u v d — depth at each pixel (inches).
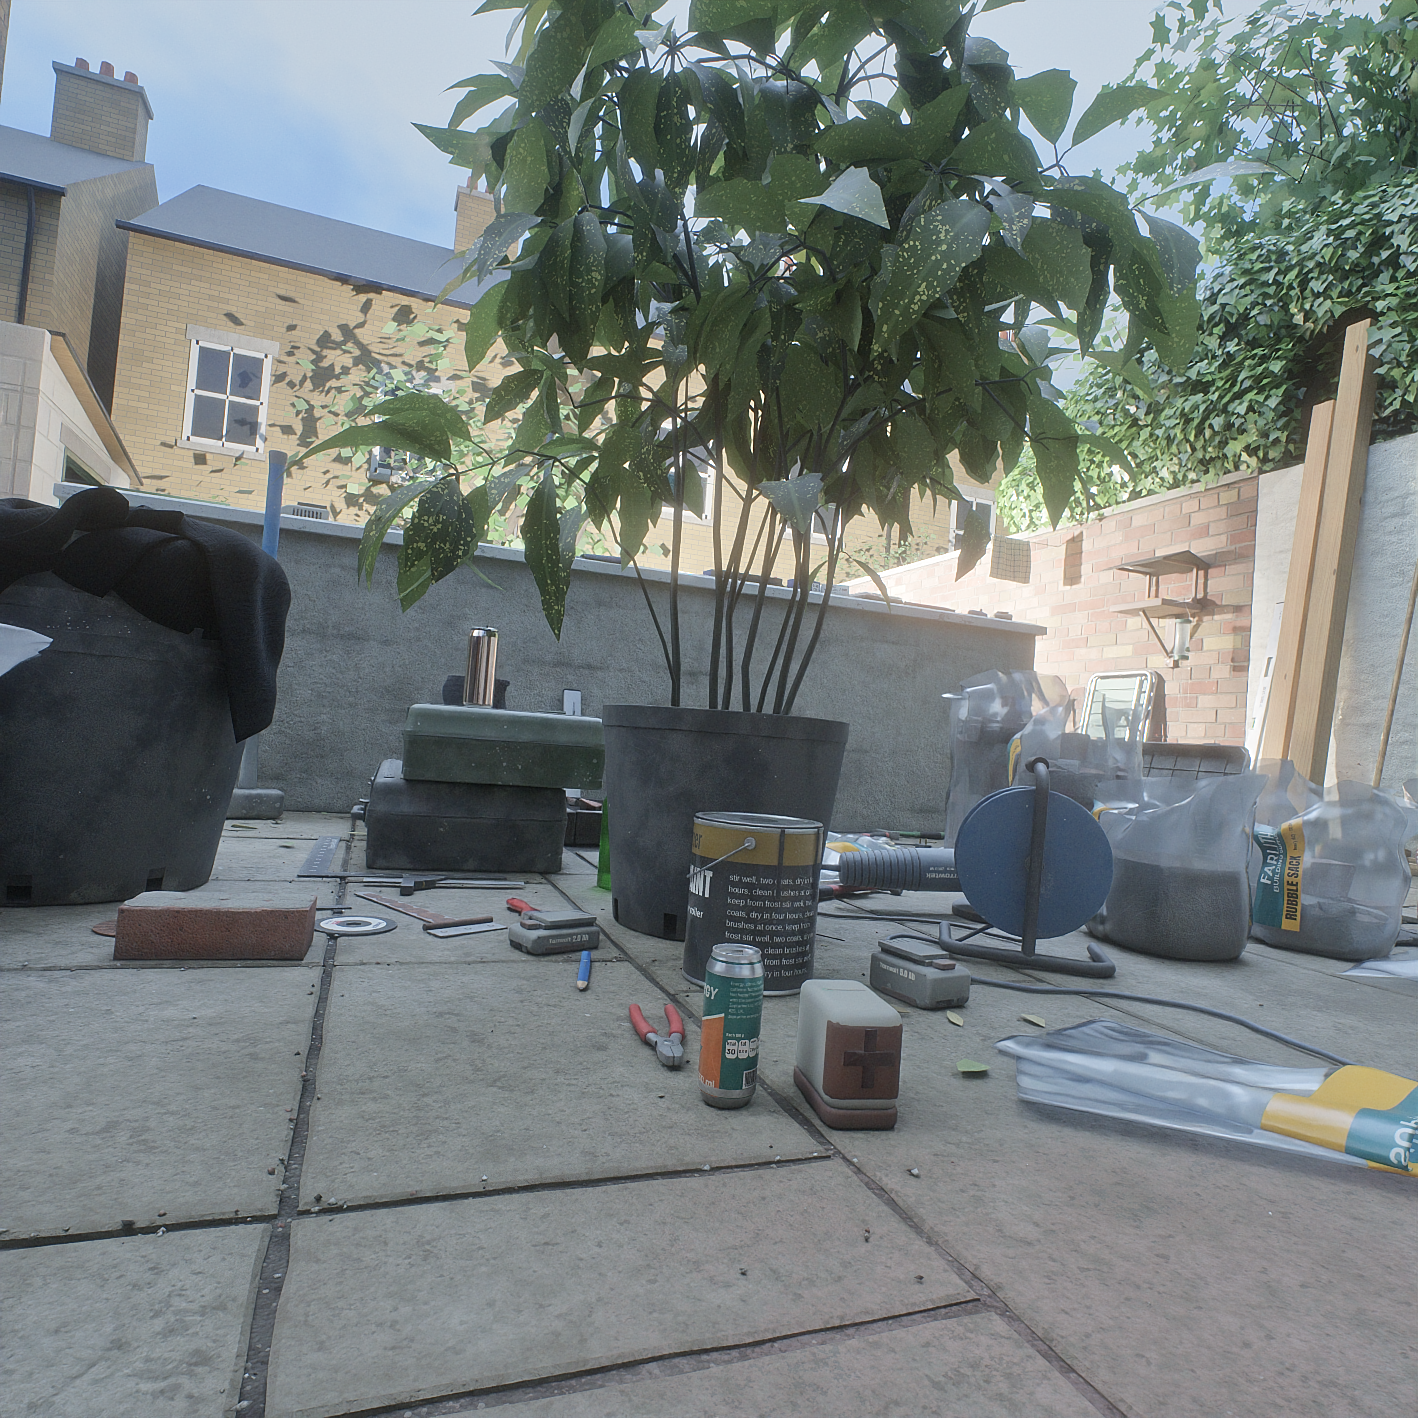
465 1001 40.27
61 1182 22.83
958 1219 24.55
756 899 44.56
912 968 45.09
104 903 54.15
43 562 49.65
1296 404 177.05
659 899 55.73
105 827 53.38
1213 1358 19.41
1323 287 160.95
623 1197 24.27
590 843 99.38
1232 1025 45.85
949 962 45.04
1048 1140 30.18
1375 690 148.93
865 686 140.68
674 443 64.32
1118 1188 27.10
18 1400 15.76
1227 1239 24.57
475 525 44.88
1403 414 157.00
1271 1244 24.45
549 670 122.86
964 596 256.18
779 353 46.94
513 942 50.59
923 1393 17.76
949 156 46.34
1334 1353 19.86
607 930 57.14
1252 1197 27.16
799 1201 24.85
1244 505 174.48
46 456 237.96
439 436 41.06
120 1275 19.35
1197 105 215.54
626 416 77.84
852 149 43.64
